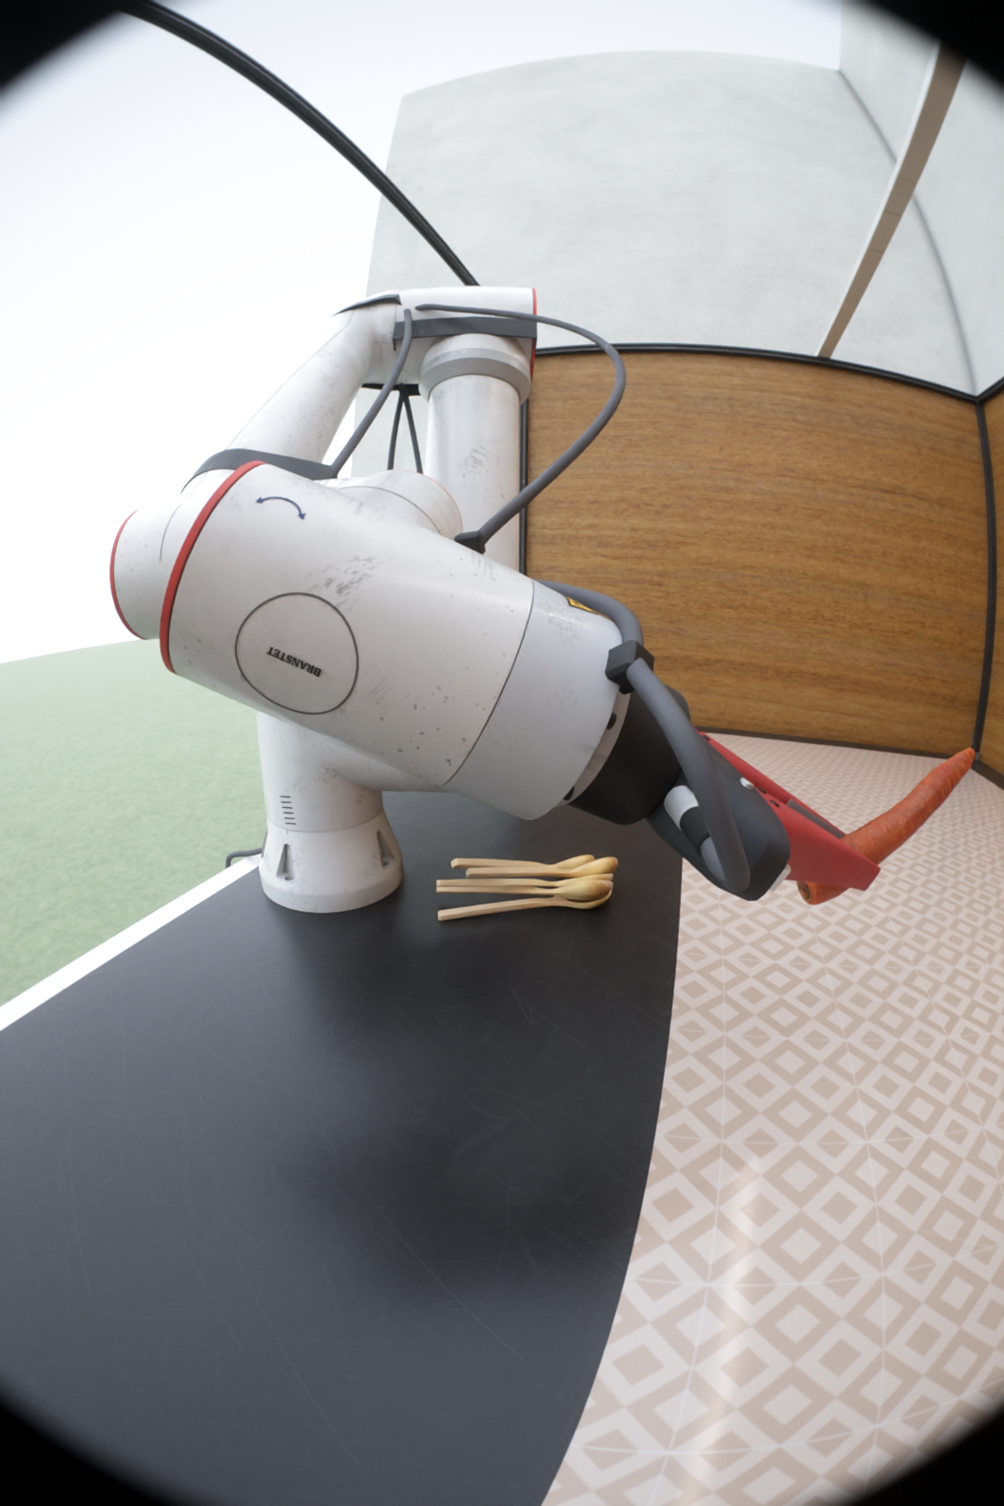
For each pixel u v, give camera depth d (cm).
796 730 115.6
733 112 71.1
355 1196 18.9
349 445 28.0
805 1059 26.5
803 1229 14.9
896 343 89.3
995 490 79.1
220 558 12.7
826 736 113.3
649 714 17.7
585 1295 13.9
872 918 41.1
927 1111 19.3
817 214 81.4
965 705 97.9
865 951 36.5
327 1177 19.8
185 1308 10.1
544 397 114.8
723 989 34.6
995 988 27.4
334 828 45.0
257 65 14.7
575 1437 6.5
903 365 90.9
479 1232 17.5
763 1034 29.5
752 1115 23.1
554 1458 5.5
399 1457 5.3
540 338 126.3
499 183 110.9
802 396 94.3
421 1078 27.5
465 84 92.9
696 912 45.3
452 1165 21.5
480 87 92.5
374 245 131.6
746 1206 17.2
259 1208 17.0
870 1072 23.9
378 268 134.1
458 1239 17.0
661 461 110.6
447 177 114.6
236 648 13.7
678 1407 7.2
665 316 112.5
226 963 36.1
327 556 13.6
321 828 44.5
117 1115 19.8
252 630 13.4
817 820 25.3
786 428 98.3
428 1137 23.2
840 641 107.1
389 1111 24.8
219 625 13.3
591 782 17.9
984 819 61.3
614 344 103.8
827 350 83.8
